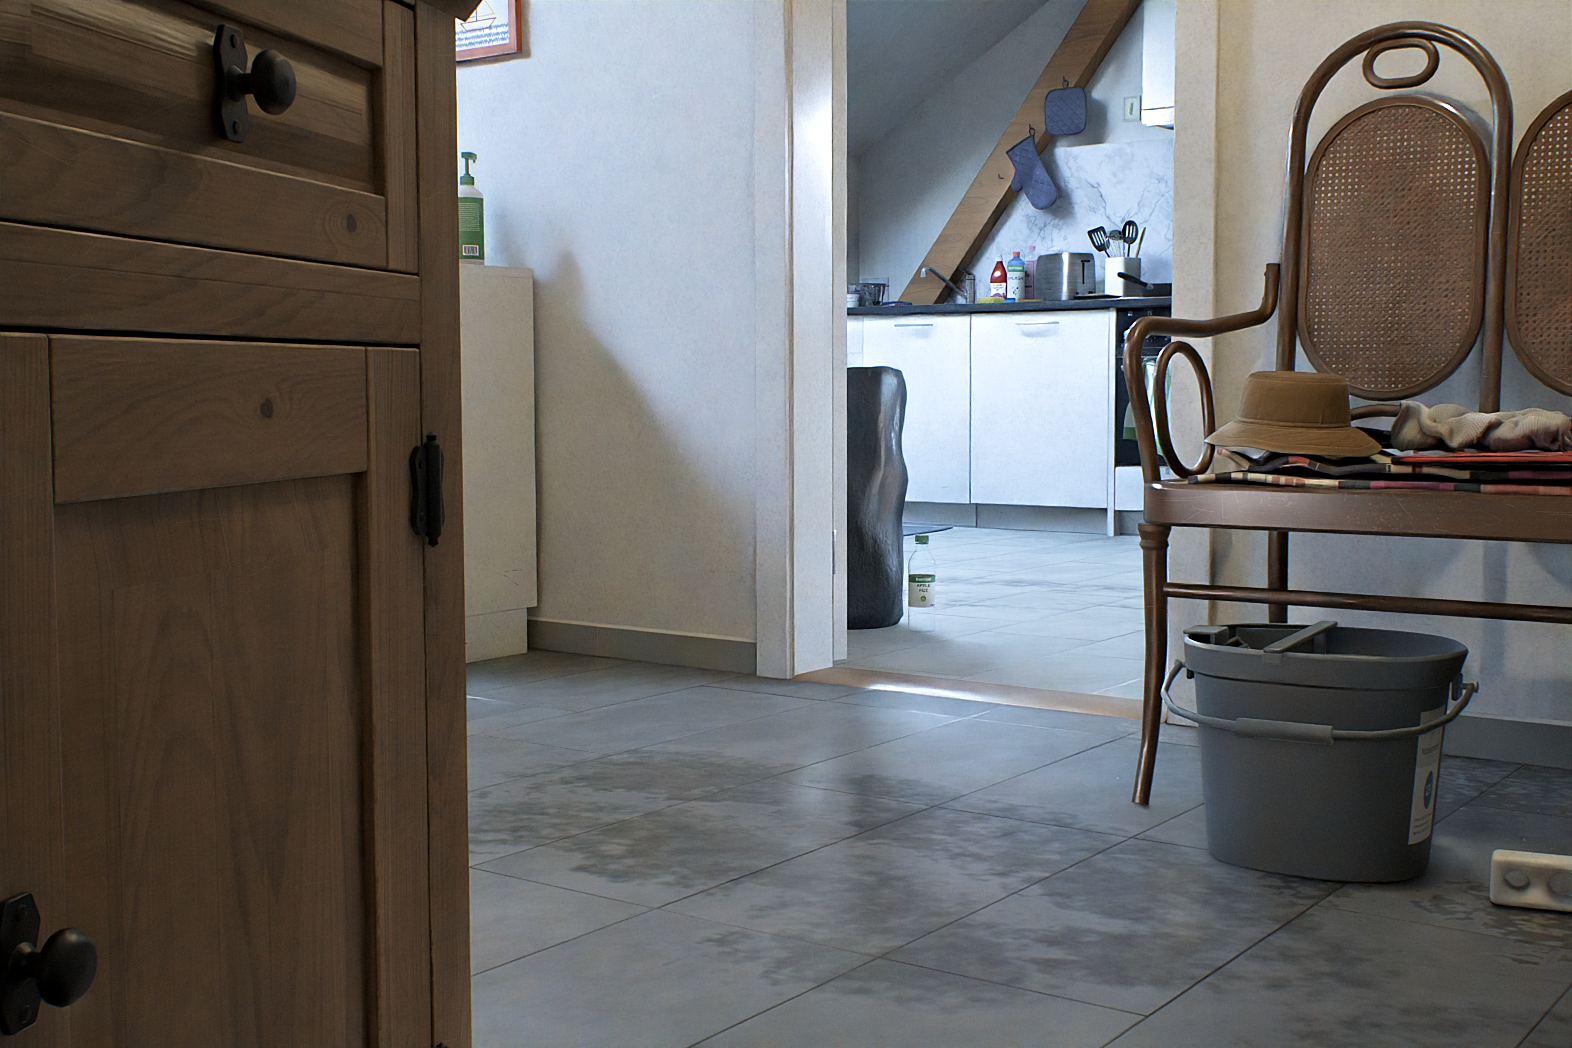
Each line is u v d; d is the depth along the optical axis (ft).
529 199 12.979
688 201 12.127
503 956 6.131
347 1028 2.914
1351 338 9.102
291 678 2.716
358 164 2.927
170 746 2.400
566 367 12.865
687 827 7.897
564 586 13.003
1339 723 6.919
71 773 2.214
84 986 2.063
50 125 2.129
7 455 2.059
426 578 3.170
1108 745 9.651
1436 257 8.888
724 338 12.016
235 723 2.560
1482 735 9.253
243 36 2.592
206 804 2.489
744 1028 5.440
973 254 25.657
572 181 12.727
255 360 2.593
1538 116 8.649
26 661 2.097
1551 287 8.959
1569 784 8.686
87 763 2.238
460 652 3.317
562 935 6.362
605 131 12.520
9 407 2.061
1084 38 24.212
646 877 7.104
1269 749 7.064
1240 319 9.046
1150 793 8.319
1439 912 6.604
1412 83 8.993
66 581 2.199
